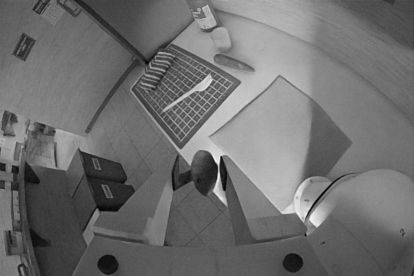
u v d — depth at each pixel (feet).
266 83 1.555
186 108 1.822
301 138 1.314
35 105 4.642
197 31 2.138
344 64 1.273
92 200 3.526
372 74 1.052
